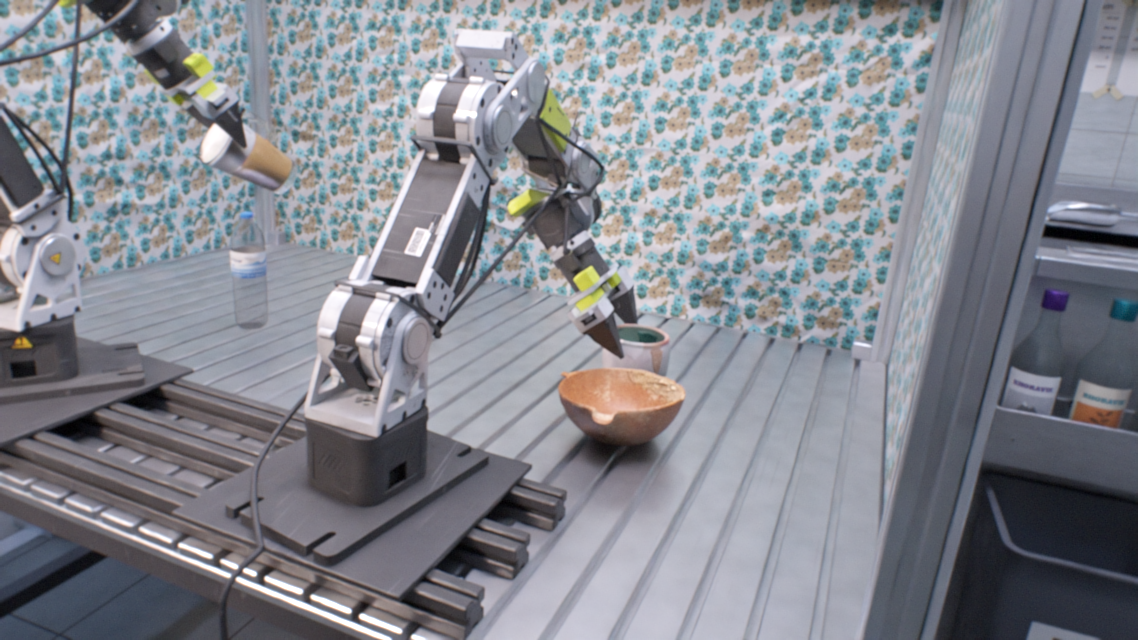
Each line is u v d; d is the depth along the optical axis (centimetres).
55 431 81.5
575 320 93.2
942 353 37.3
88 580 163.4
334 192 161.0
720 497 79.2
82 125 127.8
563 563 66.4
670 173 131.9
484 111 70.5
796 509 78.1
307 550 58.8
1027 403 123.7
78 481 70.5
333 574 57.3
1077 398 122.5
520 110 81.4
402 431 65.0
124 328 112.1
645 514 74.9
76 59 79.4
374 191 156.9
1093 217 163.7
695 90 126.8
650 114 130.7
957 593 145.8
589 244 98.1
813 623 63.2
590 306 93.7
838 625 61.4
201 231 154.6
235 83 155.6
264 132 161.4
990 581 121.9
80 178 129.2
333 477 65.0
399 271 67.4
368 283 65.6
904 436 40.9
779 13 118.9
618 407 94.8
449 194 69.8
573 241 97.3
